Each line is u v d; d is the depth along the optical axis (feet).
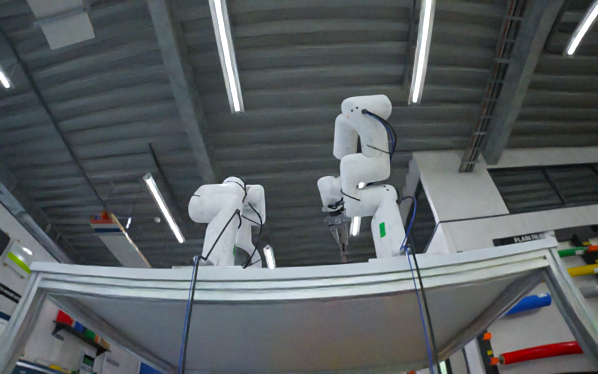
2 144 13.528
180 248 20.212
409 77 11.786
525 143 14.027
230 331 3.436
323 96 12.232
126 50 10.481
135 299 2.508
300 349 4.010
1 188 14.334
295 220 17.917
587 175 15.778
